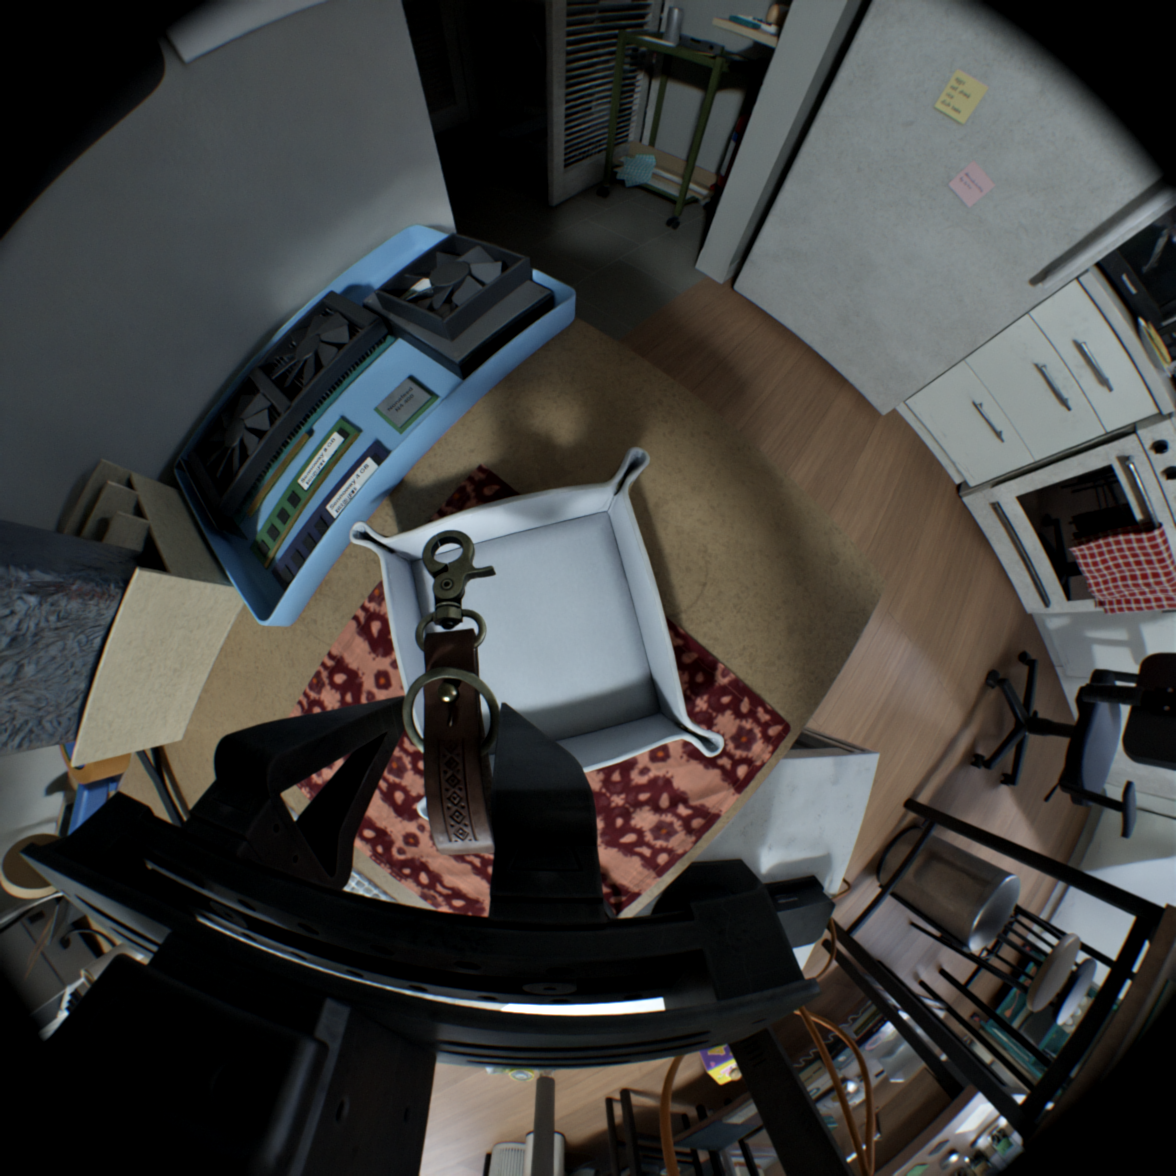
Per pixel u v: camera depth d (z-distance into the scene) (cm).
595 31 75.7
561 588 25.9
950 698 107.4
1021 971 57.7
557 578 25.9
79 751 11.1
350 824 8.9
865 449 114.1
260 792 5.8
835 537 28.2
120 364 12.8
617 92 67.2
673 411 28.3
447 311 25.0
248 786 5.8
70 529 12.6
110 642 12.3
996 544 107.4
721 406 111.2
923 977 93.0
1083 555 65.4
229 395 23.4
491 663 25.1
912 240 52.6
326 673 24.6
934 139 28.9
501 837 6.3
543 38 76.8
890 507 112.5
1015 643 112.9
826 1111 60.4
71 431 11.7
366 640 25.1
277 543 24.7
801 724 26.5
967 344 63.5
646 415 28.1
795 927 34.1
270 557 24.6
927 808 90.2
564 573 26.0
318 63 8.0
